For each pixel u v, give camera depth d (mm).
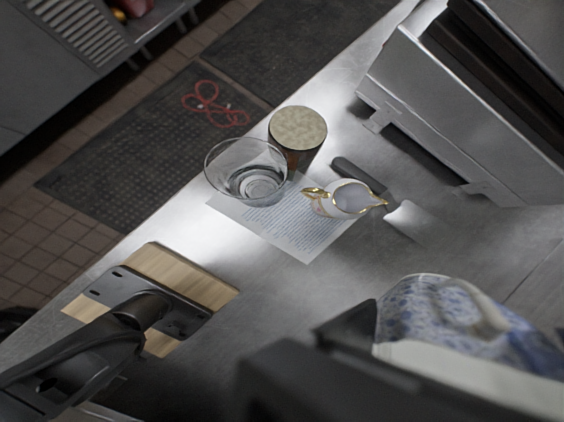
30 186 991
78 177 1009
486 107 199
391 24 298
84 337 143
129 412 278
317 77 287
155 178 1063
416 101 235
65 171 999
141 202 1071
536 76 167
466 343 73
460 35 174
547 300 321
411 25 179
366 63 296
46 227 1012
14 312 993
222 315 289
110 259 262
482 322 67
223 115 1093
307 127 207
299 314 306
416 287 111
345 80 293
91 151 1011
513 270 362
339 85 292
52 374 125
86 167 1012
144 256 256
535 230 364
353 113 298
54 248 1024
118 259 263
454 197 334
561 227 372
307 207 296
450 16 169
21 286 1013
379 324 106
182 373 285
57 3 638
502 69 182
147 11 874
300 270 302
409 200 322
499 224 351
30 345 254
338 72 291
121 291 246
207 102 1069
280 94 1131
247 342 297
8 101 732
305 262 301
